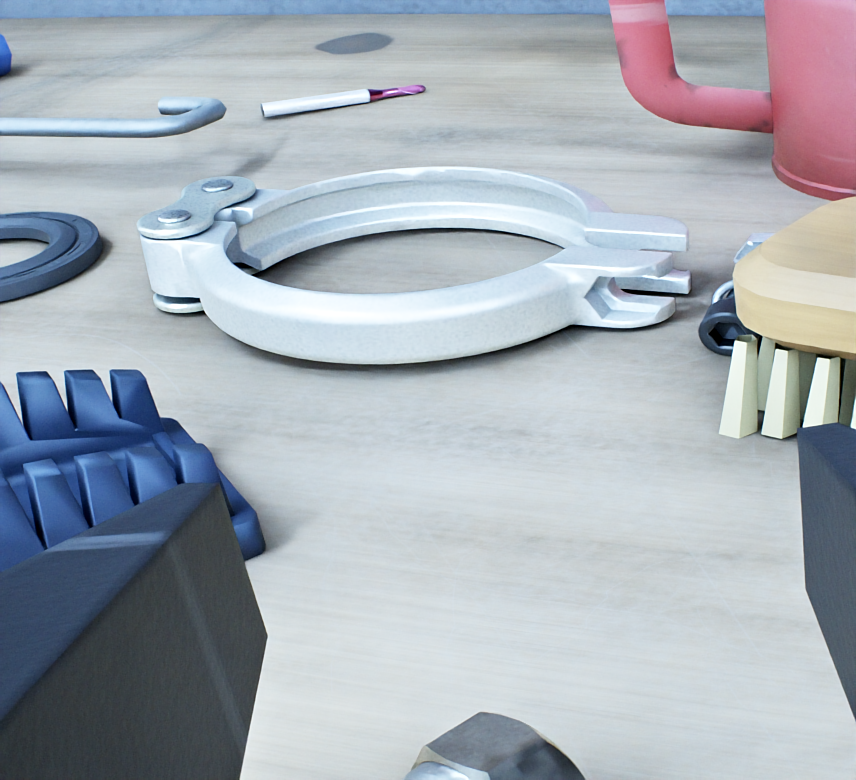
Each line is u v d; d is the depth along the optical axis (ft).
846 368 1.410
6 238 2.039
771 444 1.435
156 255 1.761
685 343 1.614
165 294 1.784
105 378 1.691
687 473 1.411
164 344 1.744
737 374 1.424
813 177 1.881
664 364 1.582
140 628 0.213
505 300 1.595
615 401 1.532
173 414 1.607
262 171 2.158
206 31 2.778
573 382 1.572
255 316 1.631
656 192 1.949
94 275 1.925
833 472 0.224
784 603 1.237
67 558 0.220
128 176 2.202
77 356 1.743
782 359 1.392
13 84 2.646
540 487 1.418
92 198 2.146
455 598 1.292
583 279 1.625
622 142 2.103
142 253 1.965
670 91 1.928
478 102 2.298
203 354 1.713
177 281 1.771
